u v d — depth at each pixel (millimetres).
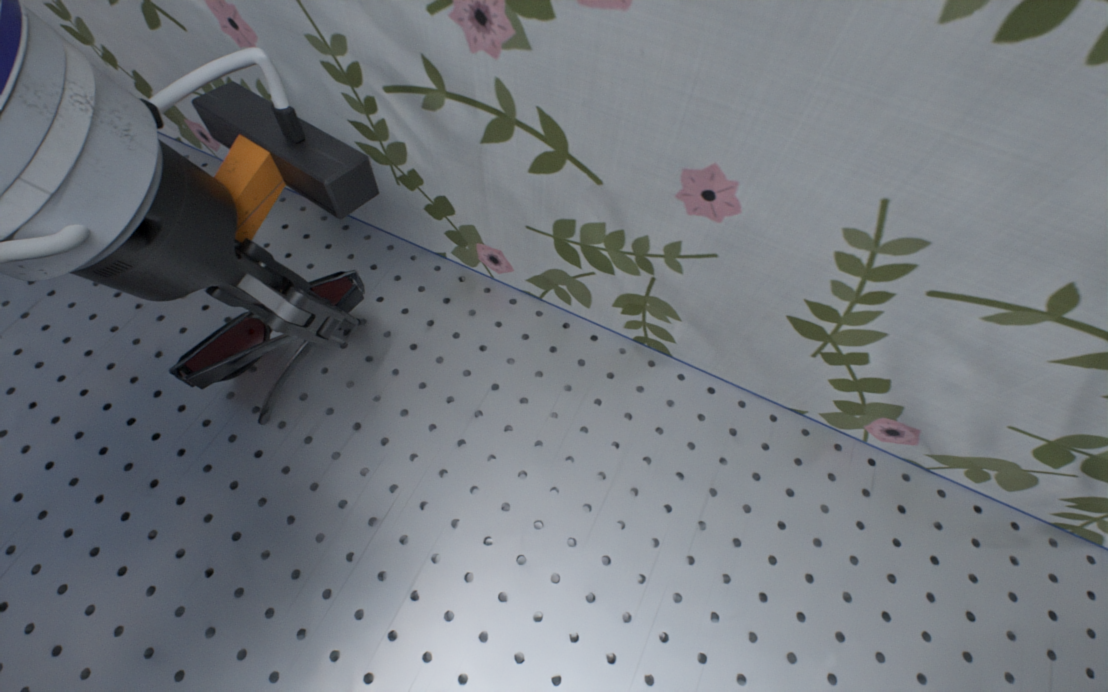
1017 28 140
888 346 264
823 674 284
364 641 285
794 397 345
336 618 290
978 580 310
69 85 162
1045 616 301
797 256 244
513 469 336
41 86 152
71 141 162
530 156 274
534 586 302
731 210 240
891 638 293
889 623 297
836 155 194
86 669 275
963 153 173
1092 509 295
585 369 373
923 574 311
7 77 142
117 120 178
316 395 357
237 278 250
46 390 352
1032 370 234
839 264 236
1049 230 180
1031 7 135
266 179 259
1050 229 180
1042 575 312
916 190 191
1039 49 141
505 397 360
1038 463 284
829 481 338
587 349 381
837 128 186
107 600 290
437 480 331
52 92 155
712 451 346
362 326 385
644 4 182
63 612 286
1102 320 198
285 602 293
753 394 367
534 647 286
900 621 298
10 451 330
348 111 315
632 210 271
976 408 271
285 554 305
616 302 353
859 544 319
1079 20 132
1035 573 313
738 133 206
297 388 359
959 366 253
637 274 315
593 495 329
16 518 310
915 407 294
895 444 335
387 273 410
